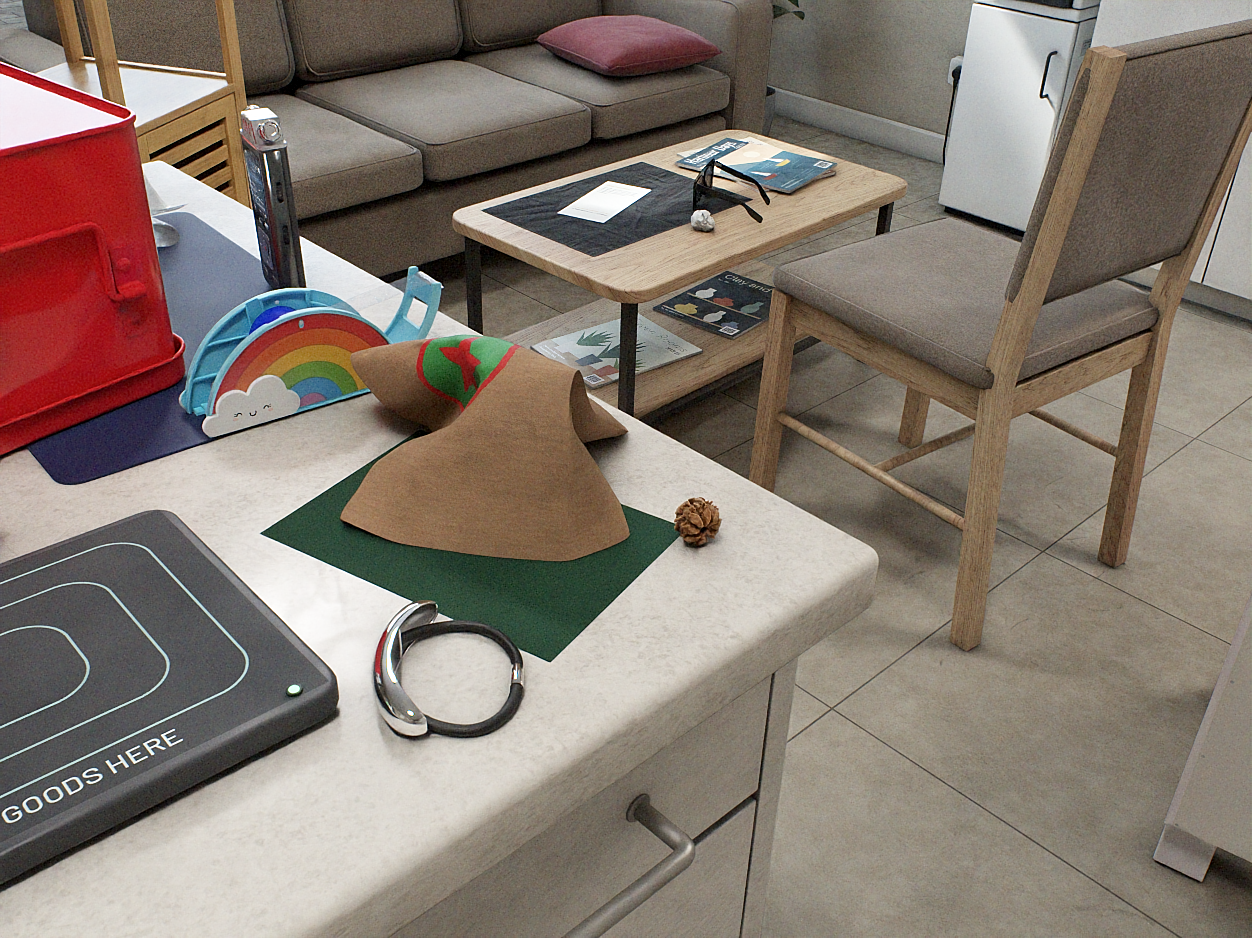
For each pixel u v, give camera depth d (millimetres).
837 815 1659
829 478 2376
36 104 696
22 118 674
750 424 2543
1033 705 1854
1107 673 1921
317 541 622
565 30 3186
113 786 459
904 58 3987
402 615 547
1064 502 2330
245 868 450
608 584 600
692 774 639
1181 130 1651
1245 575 2151
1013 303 1675
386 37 3070
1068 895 1561
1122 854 1619
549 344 2484
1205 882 1585
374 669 520
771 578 608
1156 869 1600
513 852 550
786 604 592
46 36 2680
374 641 559
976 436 1799
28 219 644
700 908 713
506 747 506
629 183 2514
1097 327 1866
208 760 476
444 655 552
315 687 507
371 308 856
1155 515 2303
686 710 556
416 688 534
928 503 1933
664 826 597
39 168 639
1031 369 1779
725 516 653
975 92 3401
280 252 834
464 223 2303
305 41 2956
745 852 725
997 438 1779
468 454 607
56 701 496
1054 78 3224
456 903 535
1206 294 3093
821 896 1547
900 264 2032
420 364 659
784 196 2480
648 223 2328
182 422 714
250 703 498
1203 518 2299
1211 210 1833
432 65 3152
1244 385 2759
